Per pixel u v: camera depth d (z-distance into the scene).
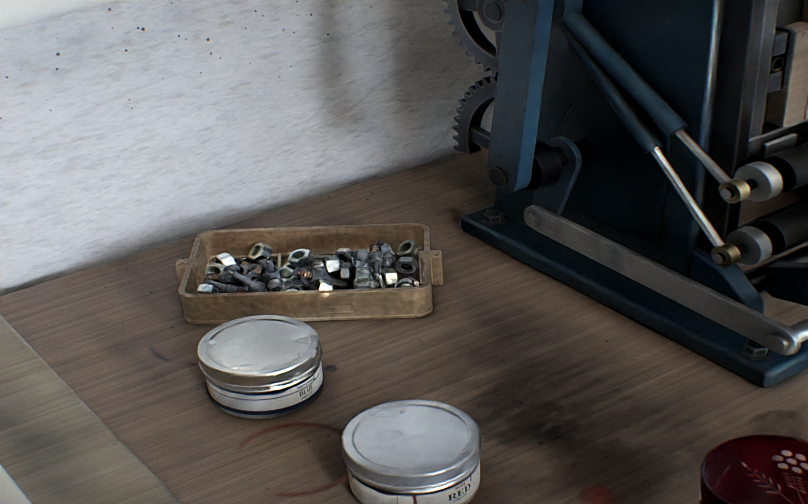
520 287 0.984
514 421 0.825
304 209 1.129
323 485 0.775
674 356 0.885
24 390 0.731
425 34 1.151
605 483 0.763
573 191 0.959
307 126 1.129
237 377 0.814
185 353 0.921
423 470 0.714
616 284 0.947
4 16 0.904
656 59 0.820
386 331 0.935
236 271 0.991
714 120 0.811
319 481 0.778
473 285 0.991
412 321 0.946
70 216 1.036
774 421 0.810
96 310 0.984
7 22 0.907
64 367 0.911
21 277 1.040
